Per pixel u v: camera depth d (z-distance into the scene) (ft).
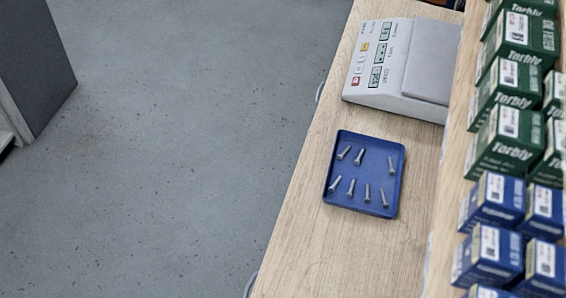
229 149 7.275
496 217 1.856
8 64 6.069
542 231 1.846
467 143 2.271
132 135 7.241
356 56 4.231
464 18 2.801
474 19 2.760
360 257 3.329
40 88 6.797
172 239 6.411
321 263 3.277
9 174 6.703
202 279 6.159
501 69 2.107
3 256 6.090
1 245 6.162
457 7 6.249
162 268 6.188
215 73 8.076
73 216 6.458
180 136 7.317
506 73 2.096
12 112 6.400
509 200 1.812
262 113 7.715
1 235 6.231
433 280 1.885
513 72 2.103
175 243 6.385
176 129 7.379
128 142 7.168
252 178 7.037
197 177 6.958
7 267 6.022
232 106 7.732
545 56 2.237
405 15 4.761
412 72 3.927
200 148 7.234
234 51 8.394
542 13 2.441
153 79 7.869
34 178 6.705
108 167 6.908
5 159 6.821
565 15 1.334
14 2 5.876
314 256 3.299
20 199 6.519
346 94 3.984
